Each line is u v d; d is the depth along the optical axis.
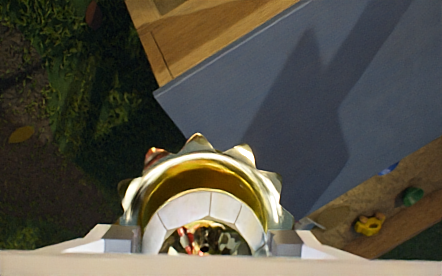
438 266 0.079
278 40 0.629
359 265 0.078
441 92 0.885
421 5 0.692
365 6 0.648
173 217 0.124
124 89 1.270
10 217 1.446
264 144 0.782
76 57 1.143
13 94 1.146
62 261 0.073
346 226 1.406
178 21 0.739
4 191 1.360
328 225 1.319
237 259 0.079
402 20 0.699
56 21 1.059
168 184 0.155
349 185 1.005
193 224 0.120
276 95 0.706
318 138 0.832
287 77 0.688
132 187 0.152
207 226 0.120
